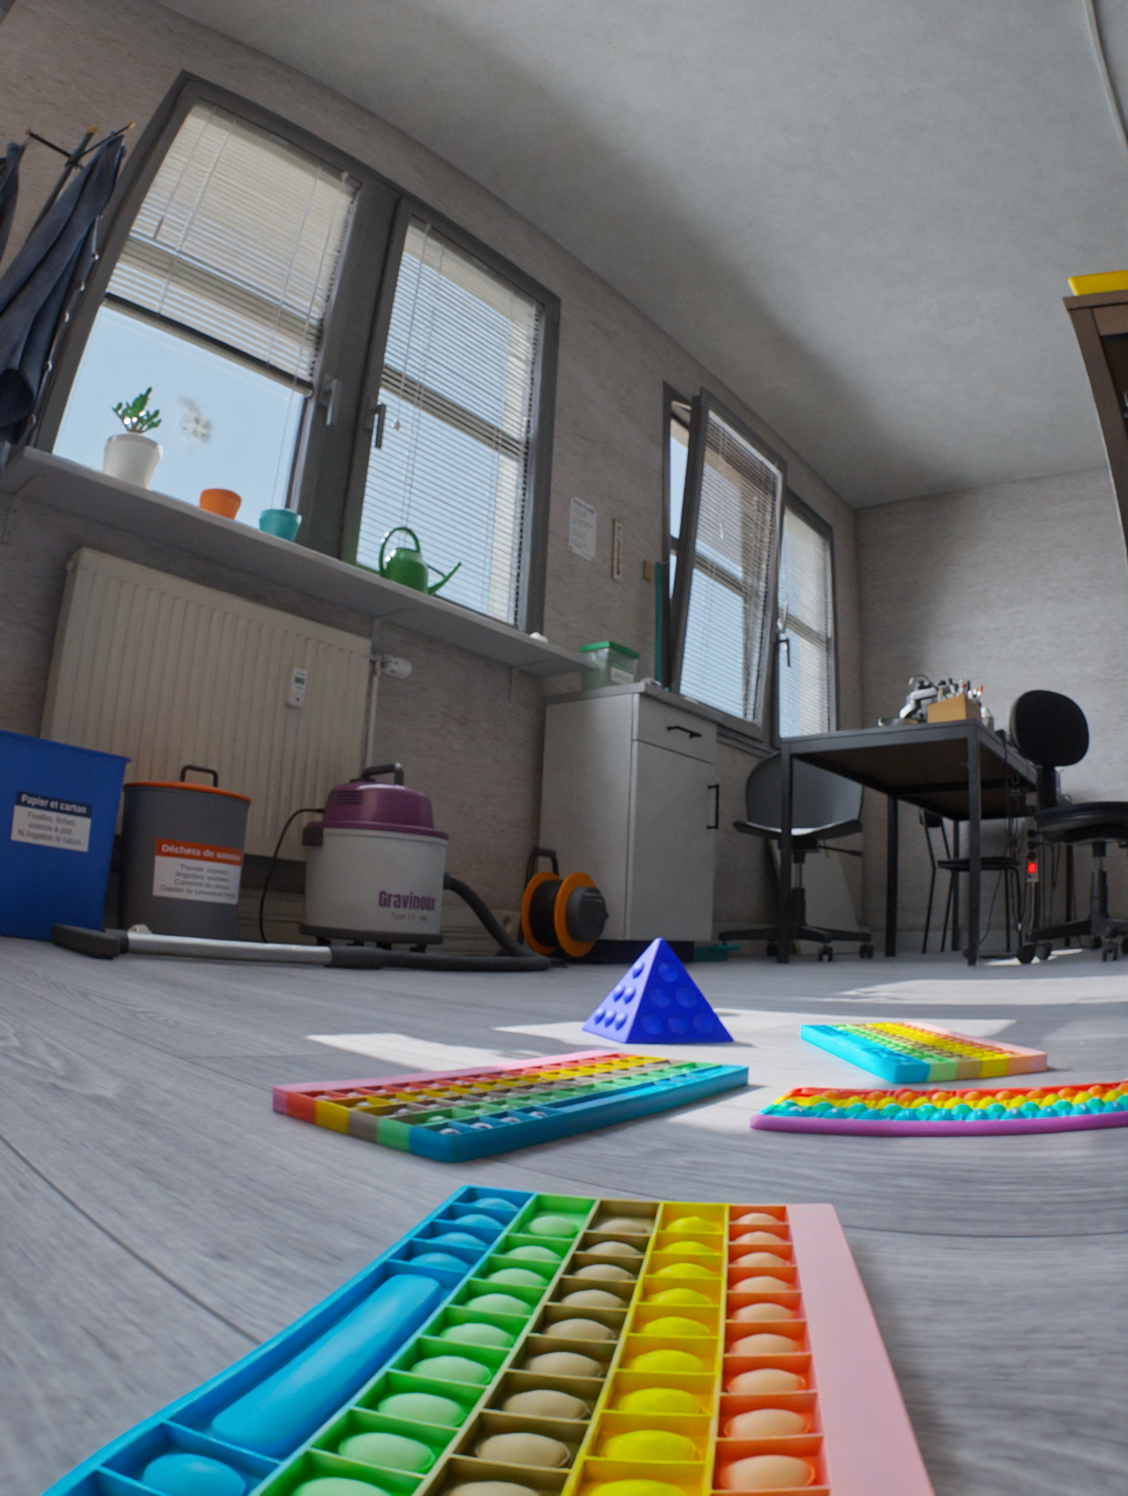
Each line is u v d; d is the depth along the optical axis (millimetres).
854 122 2490
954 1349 162
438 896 2002
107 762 1510
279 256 2324
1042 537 4741
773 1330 173
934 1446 116
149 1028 648
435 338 2800
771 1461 107
